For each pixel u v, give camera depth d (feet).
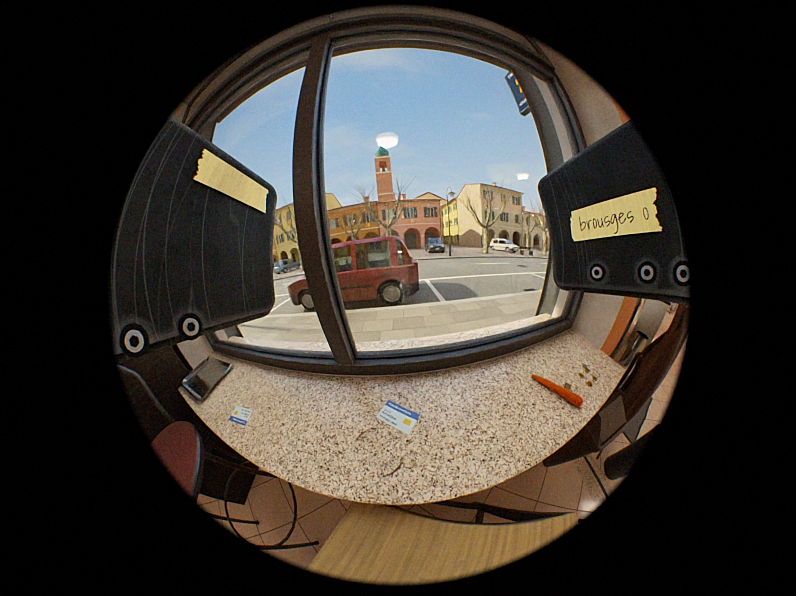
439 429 0.692
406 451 0.574
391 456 0.546
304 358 1.212
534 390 0.731
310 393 0.981
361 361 1.195
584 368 0.627
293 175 0.589
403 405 0.907
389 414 0.839
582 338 0.946
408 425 0.747
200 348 0.968
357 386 1.094
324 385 1.083
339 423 0.754
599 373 0.471
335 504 0.710
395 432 0.705
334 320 0.975
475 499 0.693
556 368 0.808
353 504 0.280
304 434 0.620
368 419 0.803
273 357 1.177
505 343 1.155
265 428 0.559
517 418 0.593
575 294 1.052
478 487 0.279
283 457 0.409
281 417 0.697
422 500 0.276
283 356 1.211
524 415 0.589
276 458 0.381
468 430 0.639
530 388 0.764
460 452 0.513
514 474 0.267
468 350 1.182
